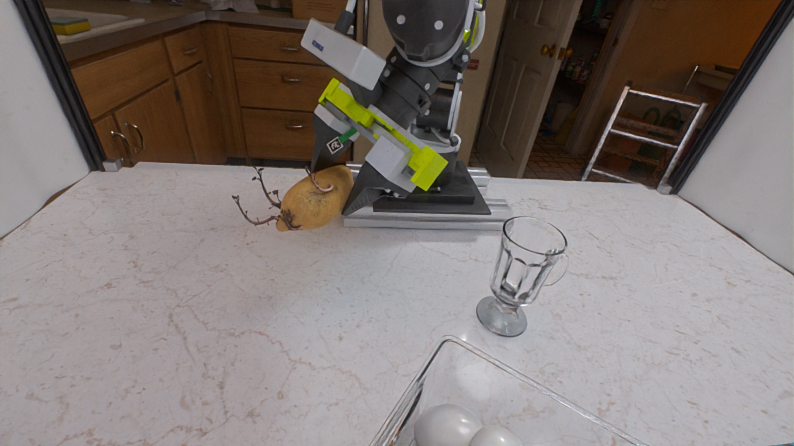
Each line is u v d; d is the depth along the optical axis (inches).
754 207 25.03
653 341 16.76
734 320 18.51
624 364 15.51
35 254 17.19
